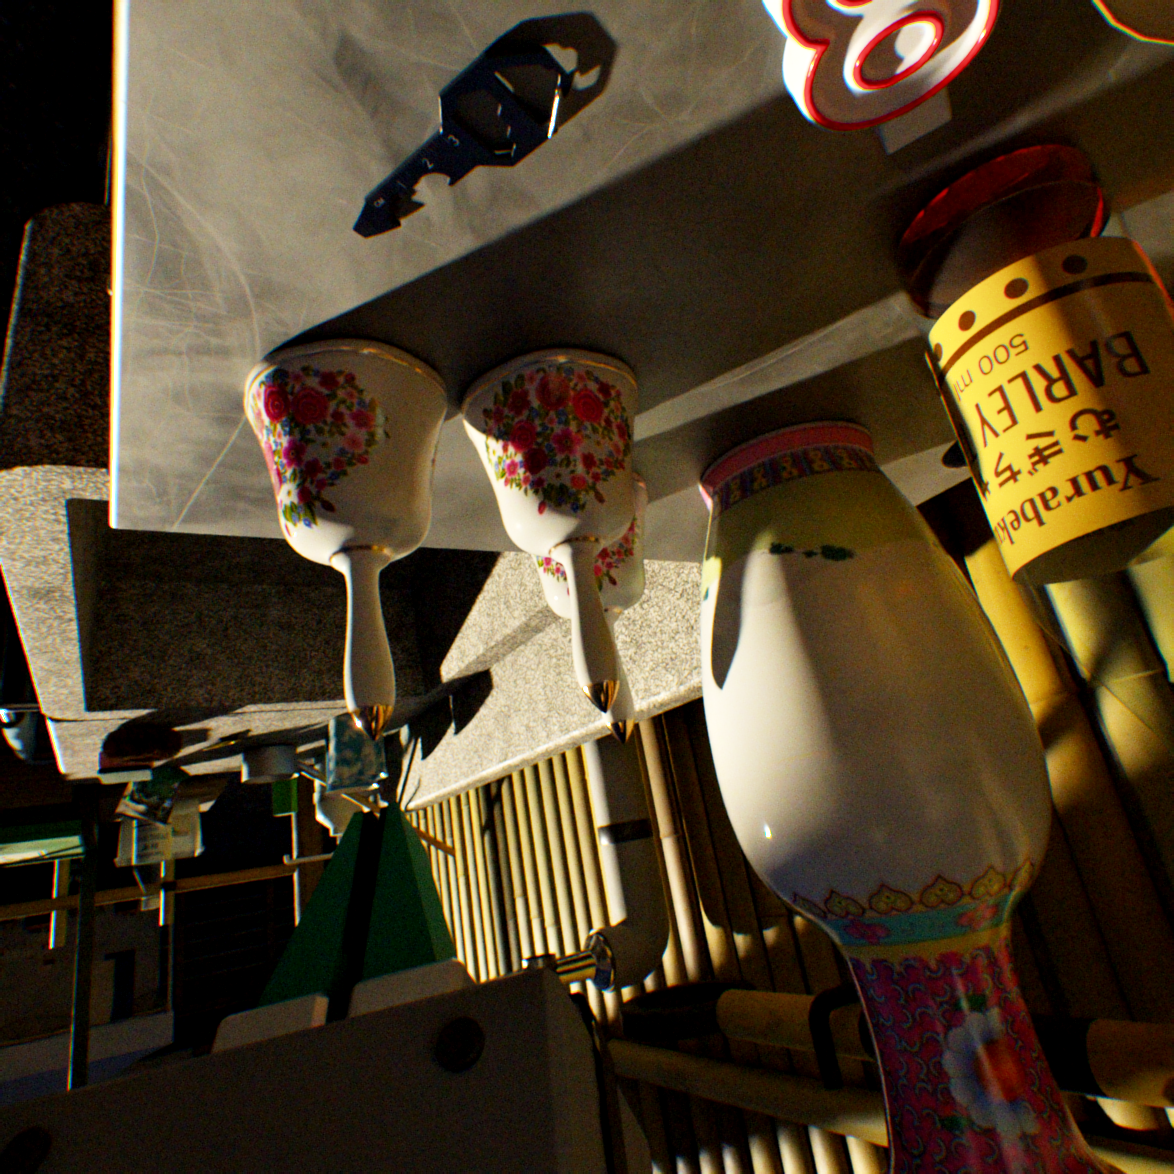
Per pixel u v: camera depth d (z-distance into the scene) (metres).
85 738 0.975
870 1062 0.633
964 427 0.240
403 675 1.068
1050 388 0.213
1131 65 0.217
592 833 1.008
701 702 0.830
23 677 1.406
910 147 0.231
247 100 0.183
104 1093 0.104
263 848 13.546
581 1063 0.102
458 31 0.177
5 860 1.517
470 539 0.447
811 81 0.190
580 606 0.289
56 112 1.021
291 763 1.215
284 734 1.155
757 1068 0.721
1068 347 0.212
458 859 1.383
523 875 1.177
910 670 0.311
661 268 0.261
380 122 0.194
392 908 0.143
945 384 0.248
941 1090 0.299
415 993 0.124
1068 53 0.210
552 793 1.105
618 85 0.196
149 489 0.338
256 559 0.933
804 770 0.315
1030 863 0.308
